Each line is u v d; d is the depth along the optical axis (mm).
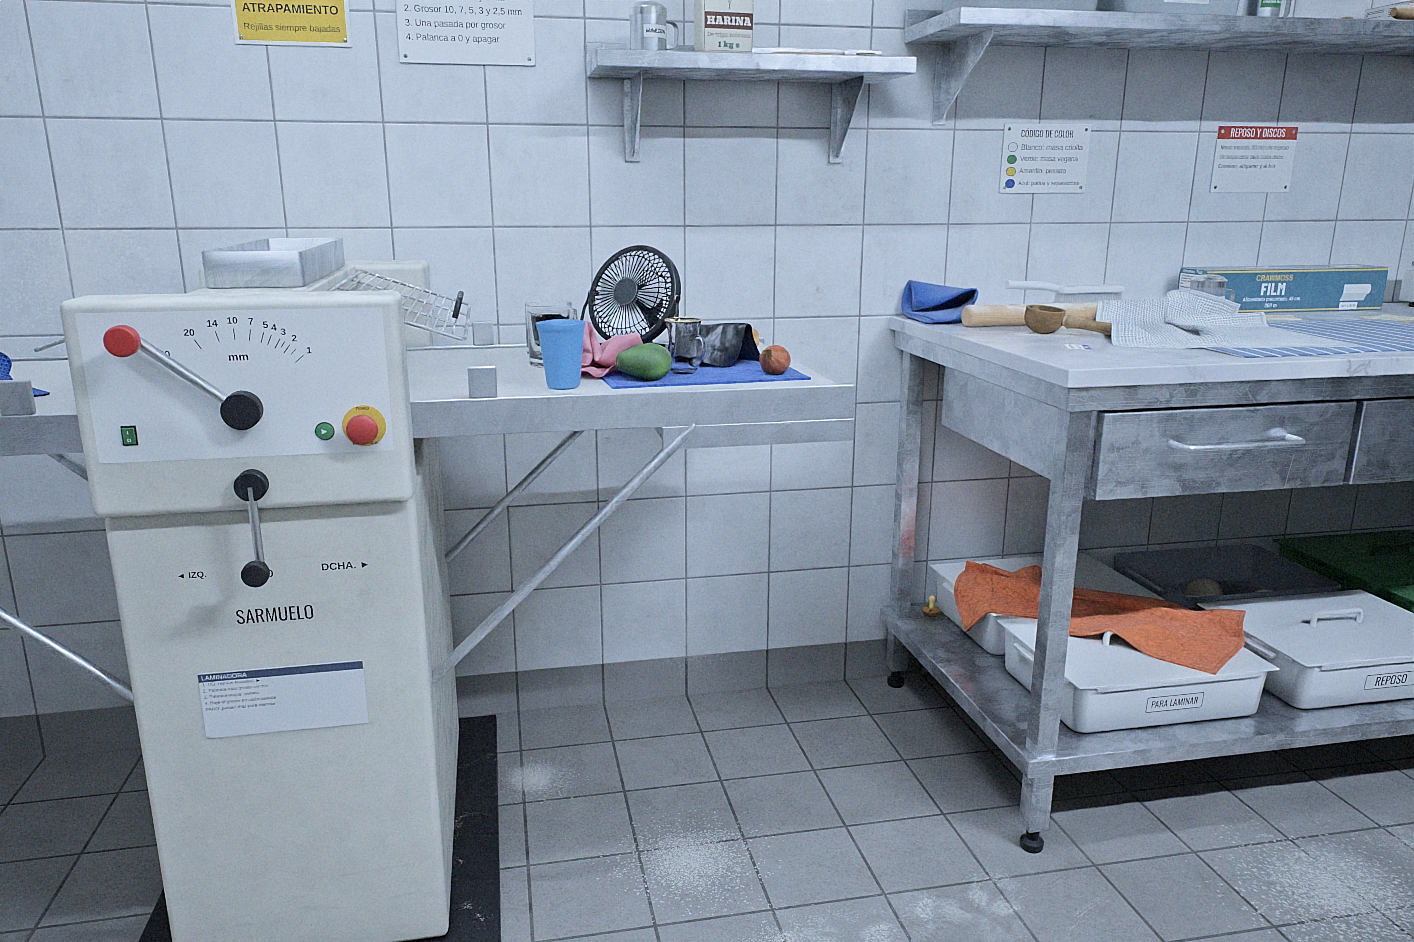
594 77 2044
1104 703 1875
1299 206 2443
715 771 2136
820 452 2366
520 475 2240
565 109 2061
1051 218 2327
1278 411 1708
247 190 1986
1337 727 1921
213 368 1298
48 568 2097
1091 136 2295
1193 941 1654
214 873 1510
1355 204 2471
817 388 1556
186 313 1275
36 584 2100
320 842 1530
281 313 1296
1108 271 2389
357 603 1445
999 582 2289
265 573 1321
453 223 2076
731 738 2265
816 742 2249
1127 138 2313
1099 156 2311
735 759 2181
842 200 2221
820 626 2485
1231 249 2437
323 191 2013
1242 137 2363
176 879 1500
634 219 2144
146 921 1701
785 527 2398
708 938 1659
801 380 1622
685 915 1711
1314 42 2161
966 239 2300
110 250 1966
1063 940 1655
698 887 1780
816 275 2253
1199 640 2032
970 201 2279
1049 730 1804
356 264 1902
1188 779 2109
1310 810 2004
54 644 1434
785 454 2350
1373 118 2420
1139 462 1682
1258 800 2037
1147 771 2137
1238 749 1887
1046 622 1754
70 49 1868
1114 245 2375
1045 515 2528
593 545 2316
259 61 1932
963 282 2325
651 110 2094
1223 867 1835
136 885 1789
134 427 1296
